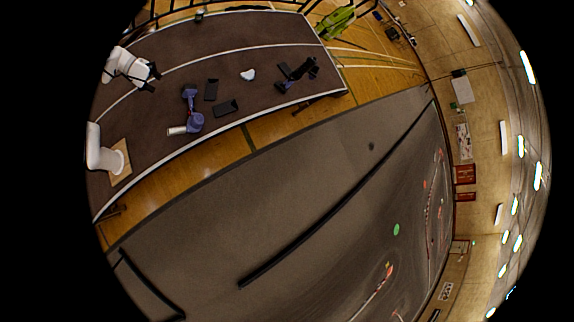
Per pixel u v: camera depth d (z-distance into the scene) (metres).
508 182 5.836
